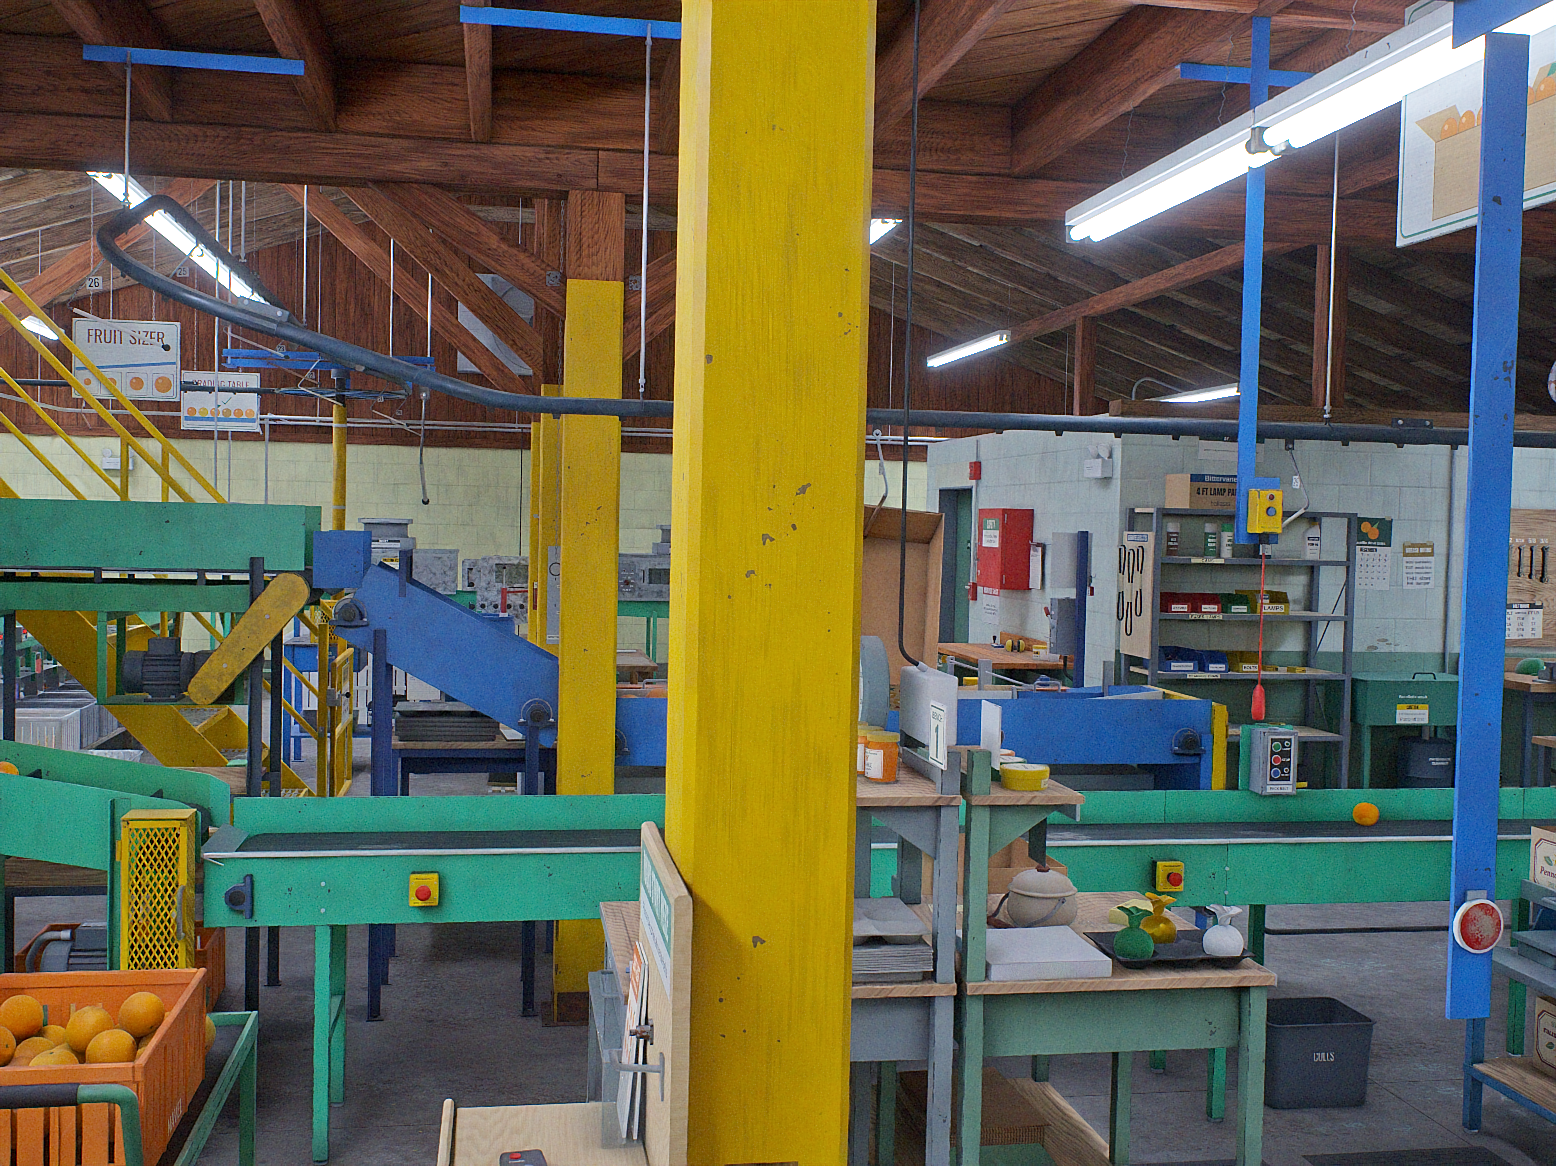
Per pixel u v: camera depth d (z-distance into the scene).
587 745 5.273
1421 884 4.617
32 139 4.891
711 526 1.630
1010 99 5.389
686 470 1.660
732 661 1.640
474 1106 4.525
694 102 1.643
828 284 1.642
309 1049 4.973
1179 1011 3.064
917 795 2.909
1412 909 7.190
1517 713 9.717
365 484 15.901
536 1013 5.371
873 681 3.322
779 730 1.652
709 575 1.632
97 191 12.437
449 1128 1.802
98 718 10.003
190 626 15.660
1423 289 10.817
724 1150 1.660
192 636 15.667
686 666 1.642
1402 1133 4.485
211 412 12.673
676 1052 1.550
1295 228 5.645
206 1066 2.846
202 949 5.194
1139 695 6.027
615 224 5.219
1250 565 9.365
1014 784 2.989
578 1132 1.826
